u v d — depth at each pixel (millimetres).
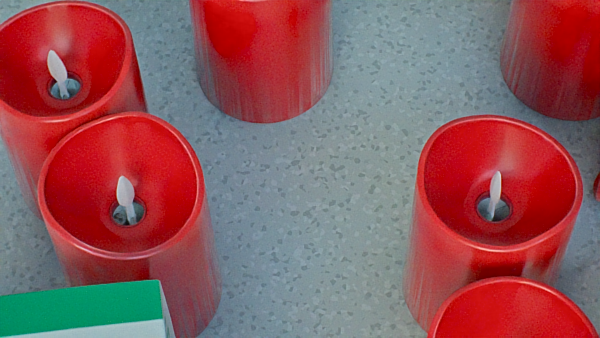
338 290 780
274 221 801
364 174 815
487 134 700
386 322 770
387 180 813
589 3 730
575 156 818
